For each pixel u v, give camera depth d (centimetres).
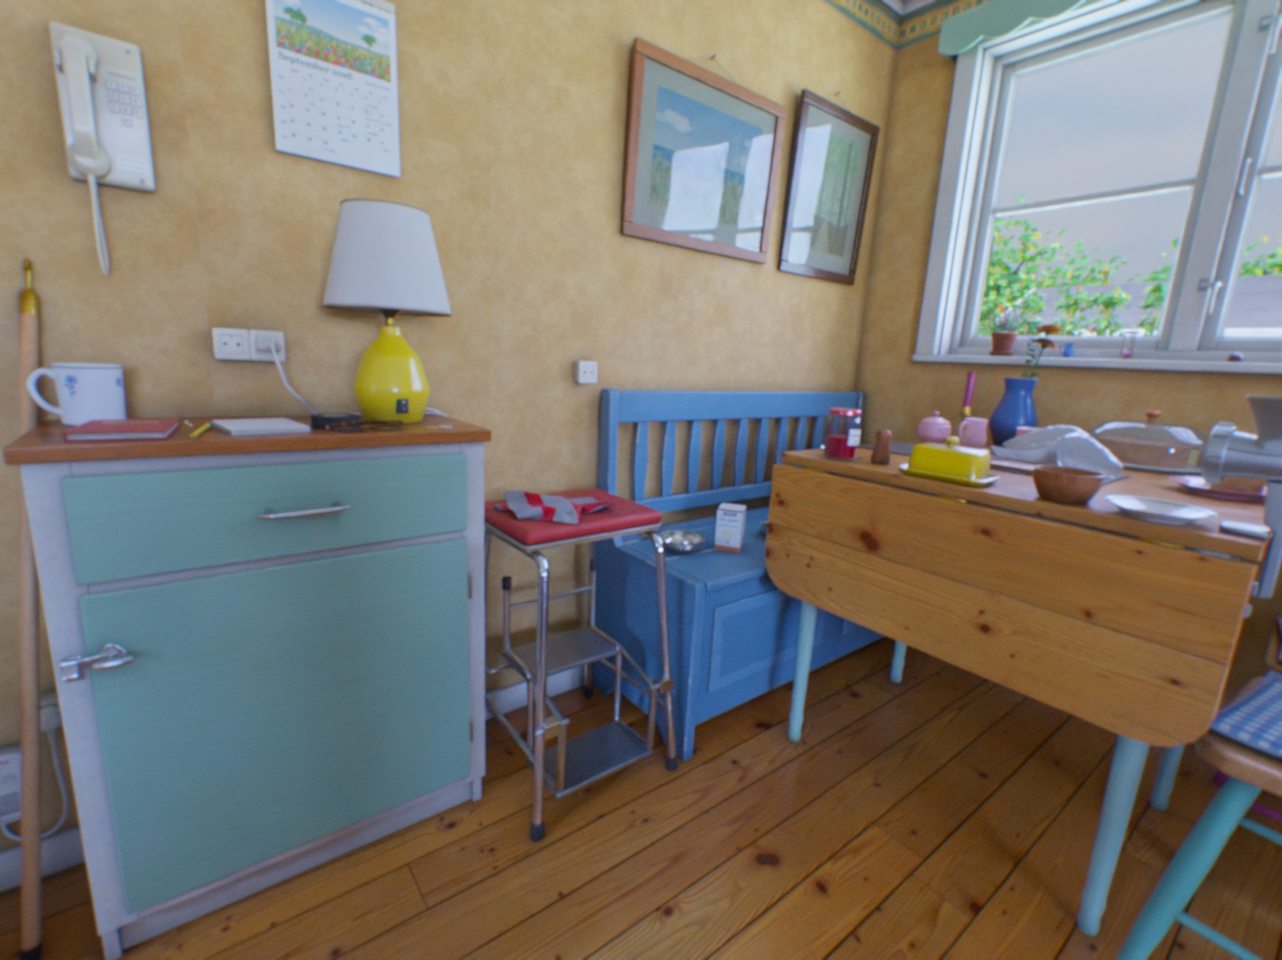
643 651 149.2
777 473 137.1
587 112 138.7
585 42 135.2
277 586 90.8
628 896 104.4
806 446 216.8
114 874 85.7
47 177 87.8
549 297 141.8
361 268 98.1
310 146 106.0
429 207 121.3
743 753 144.2
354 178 112.1
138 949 91.2
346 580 97.0
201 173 98.4
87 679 79.6
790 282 194.1
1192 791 138.8
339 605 97.1
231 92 98.8
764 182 175.6
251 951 91.8
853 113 190.5
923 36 197.3
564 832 117.6
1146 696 86.6
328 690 98.6
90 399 87.4
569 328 146.8
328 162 109.1
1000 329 185.8
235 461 85.2
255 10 98.7
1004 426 170.5
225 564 86.9
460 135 122.4
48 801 101.8
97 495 75.9
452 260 126.2
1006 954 97.3
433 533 104.6
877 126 199.3
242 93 99.7
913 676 184.8
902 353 212.4
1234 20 147.4
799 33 175.4
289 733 96.1
